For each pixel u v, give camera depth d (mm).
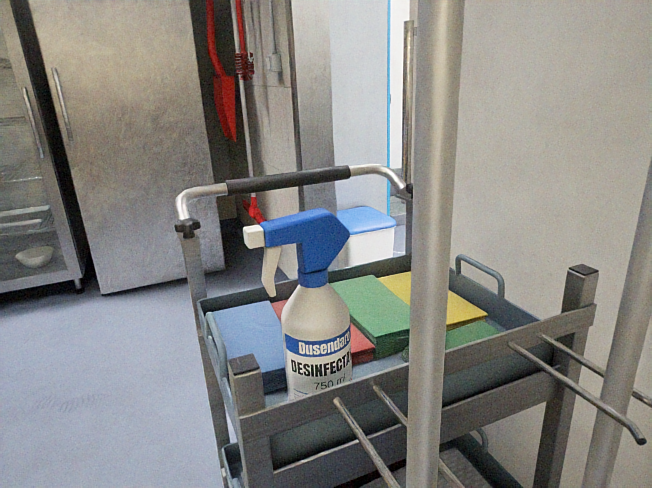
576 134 672
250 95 2562
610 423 416
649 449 656
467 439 836
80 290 2729
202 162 2585
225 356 527
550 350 589
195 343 2159
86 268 3078
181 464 1491
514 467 942
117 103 2326
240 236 3540
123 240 2550
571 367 572
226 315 708
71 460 1527
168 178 2540
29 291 2779
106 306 2551
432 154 244
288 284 774
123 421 1689
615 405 408
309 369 483
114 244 2537
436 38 223
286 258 2486
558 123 697
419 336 286
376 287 775
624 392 401
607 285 670
